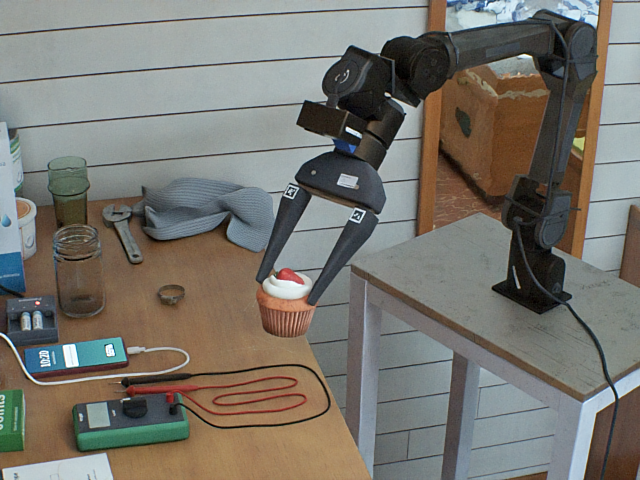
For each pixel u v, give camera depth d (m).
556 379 1.485
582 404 1.460
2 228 1.648
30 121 1.913
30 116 1.909
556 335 1.584
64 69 1.887
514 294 1.676
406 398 2.417
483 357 1.592
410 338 2.341
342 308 2.262
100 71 1.906
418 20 2.017
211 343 1.592
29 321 1.585
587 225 2.328
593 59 1.518
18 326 1.595
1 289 1.661
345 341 2.301
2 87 1.871
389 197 2.172
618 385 1.514
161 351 1.569
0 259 1.669
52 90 1.899
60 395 1.464
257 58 1.972
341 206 2.154
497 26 1.408
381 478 2.503
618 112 2.220
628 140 2.257
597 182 2.285
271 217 1.910
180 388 1.473
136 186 2.024
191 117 1.991
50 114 1.918
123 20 1.875
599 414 2.564
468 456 2.159
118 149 1.982
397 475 2.512
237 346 1.586
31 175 1.960
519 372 1.542
